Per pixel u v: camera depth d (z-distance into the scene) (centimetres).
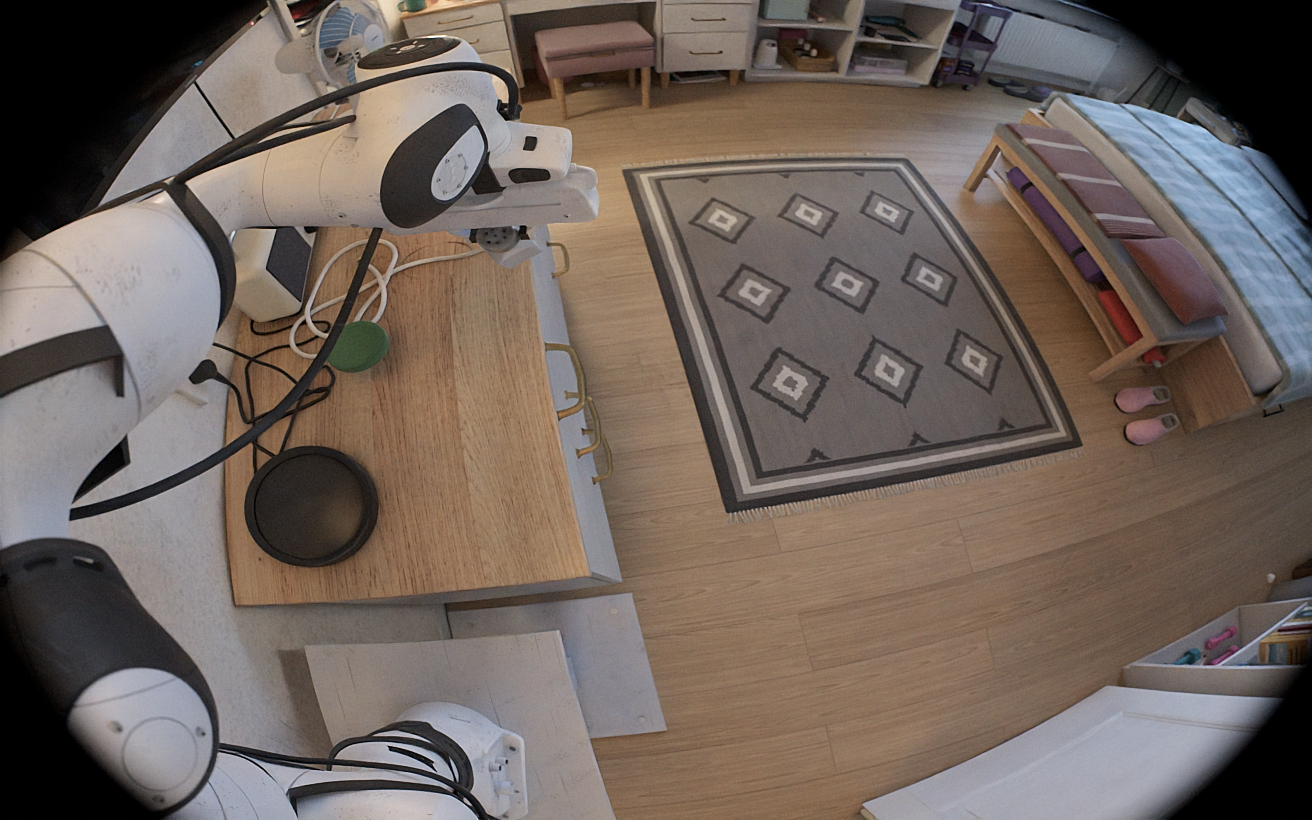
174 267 16.0
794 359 170.0
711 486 157.1
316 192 30.5
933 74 225.3
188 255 16.7
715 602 146.1
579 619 143.1
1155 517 152.0
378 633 102.8
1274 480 155.5
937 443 160.9
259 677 60.9
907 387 167.1
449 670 66.2
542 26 204.3
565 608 144.1
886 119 218.1
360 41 70.4
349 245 81.3
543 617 143.1
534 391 72.7
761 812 123.4
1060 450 160.2
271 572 63.8
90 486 17.3
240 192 29.4
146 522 50.3
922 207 194.9
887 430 162.2
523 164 41.6
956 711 133.1
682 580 148.2
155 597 47.7
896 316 176.0
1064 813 73.7
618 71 221.5
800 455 159.6
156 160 50.8
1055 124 171.5
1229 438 162.2
